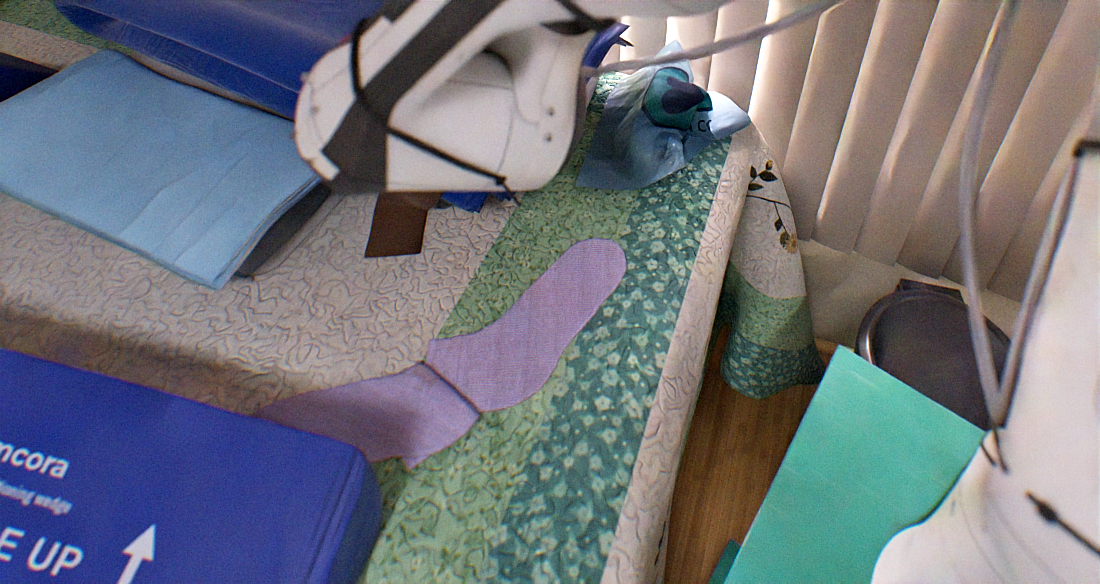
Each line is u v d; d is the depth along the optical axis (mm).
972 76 1009
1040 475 296
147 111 835
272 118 841
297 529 495
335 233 816
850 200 1179
